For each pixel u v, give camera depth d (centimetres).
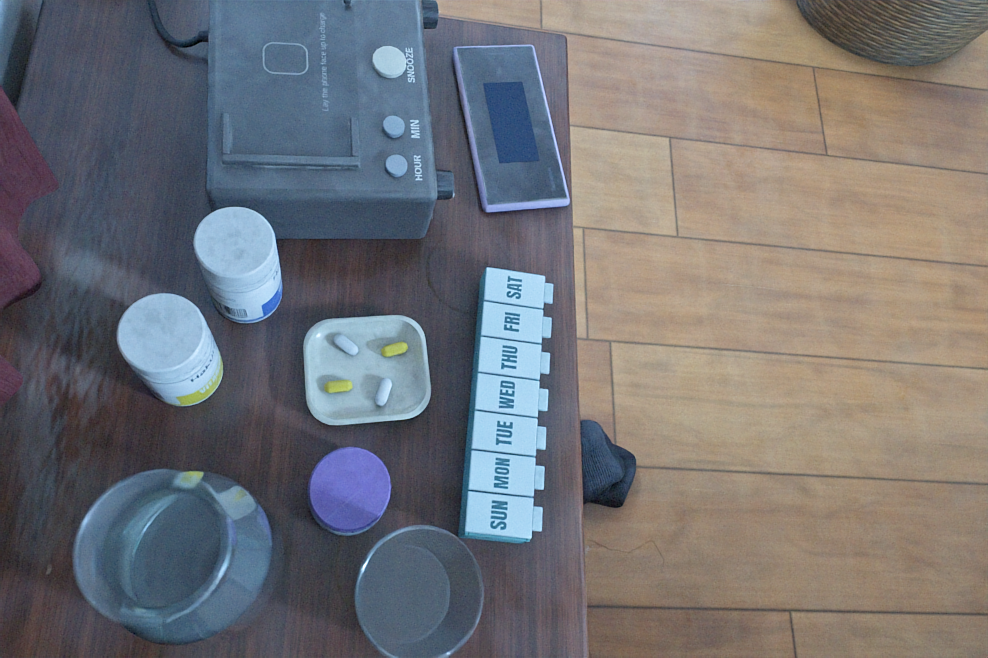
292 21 53.8
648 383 119.0
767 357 124.5
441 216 59.0
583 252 124.6
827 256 133.3
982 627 115.9
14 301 45.7
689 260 127.9
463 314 56.7
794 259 131.9
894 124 146.3
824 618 111.8
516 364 53.2
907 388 127.4
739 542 113.2
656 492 113.4
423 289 56.7
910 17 138.2
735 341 124.4
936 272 136.5
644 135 134.7
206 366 46.5
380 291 56.0
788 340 126.3
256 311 51.5
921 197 141.6
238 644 46.8
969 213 142.4
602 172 130.5
